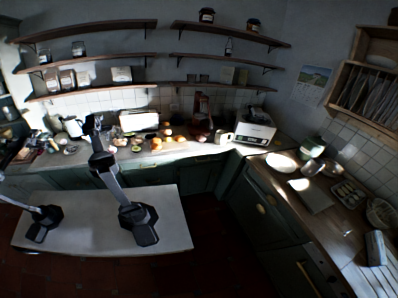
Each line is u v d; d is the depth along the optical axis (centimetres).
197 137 101.8
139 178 106.2
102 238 51.5
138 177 105.0
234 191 117.0
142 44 80.8
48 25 45.0
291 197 61.7
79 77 76.0
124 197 51.3
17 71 52.2
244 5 67.2
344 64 45.5
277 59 110.6
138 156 86.1
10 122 66.3
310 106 96.1
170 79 108.2
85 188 95.9
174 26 68.4
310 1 47.3
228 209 140.5
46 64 54.5
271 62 114.0
